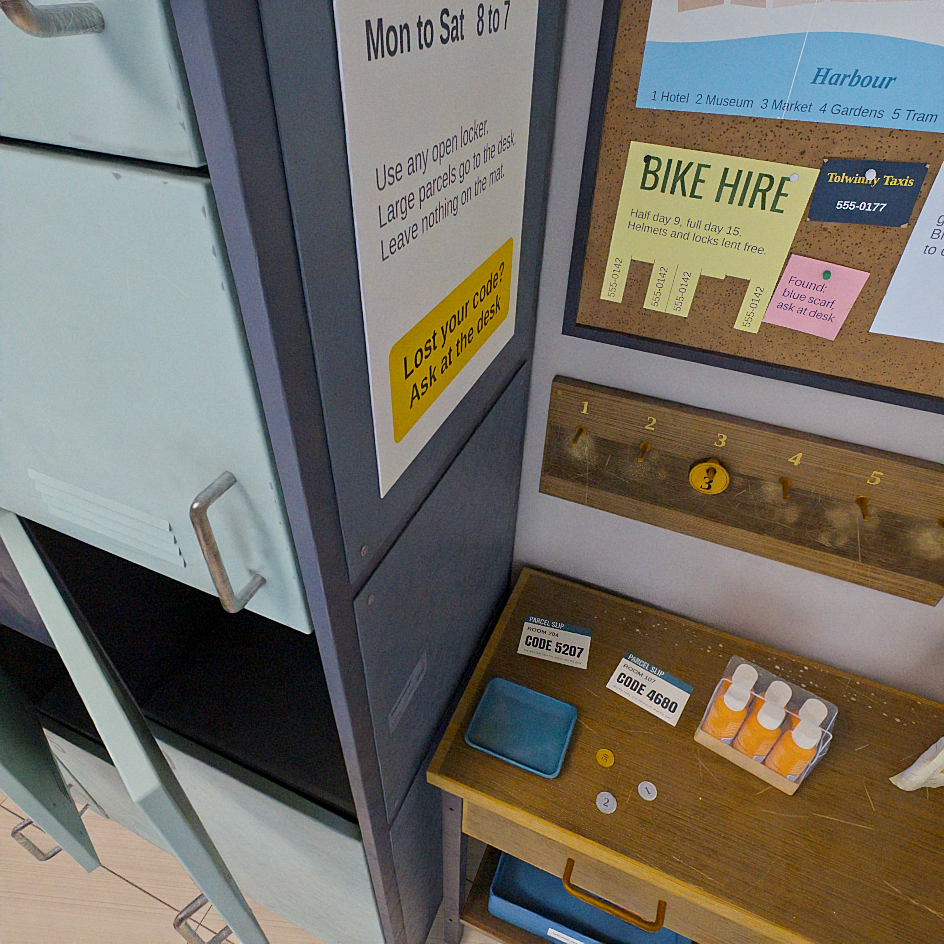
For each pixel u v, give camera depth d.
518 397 0.804
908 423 0.705
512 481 0.903
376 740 0.644
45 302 0.373
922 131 0.544
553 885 1.260
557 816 0.774
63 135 0.291
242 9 0.247
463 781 0.804
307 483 0.388
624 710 0.884
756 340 0.706
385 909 0.919
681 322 0.727
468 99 0.439
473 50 0.426
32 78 0.279
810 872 0.733
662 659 0.949
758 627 0.975
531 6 0.497
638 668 0.935
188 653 0.950
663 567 0.980
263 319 0.314
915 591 0.806
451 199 0.457
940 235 0.582
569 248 0.740
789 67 0.553
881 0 0.506
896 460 0.718
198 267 0.306
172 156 0.273
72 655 0.481
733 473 0.809
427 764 0.887
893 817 0.782
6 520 0.590
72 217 0.321
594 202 0.687
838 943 0.680
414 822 0.911
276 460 0.379
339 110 0.315
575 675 0.925
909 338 0.644
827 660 0.960
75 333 0.379
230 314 0.317
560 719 0.867
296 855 0.929
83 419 0.435
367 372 0.416
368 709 0.603
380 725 0.643
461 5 0.395
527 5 0.490
